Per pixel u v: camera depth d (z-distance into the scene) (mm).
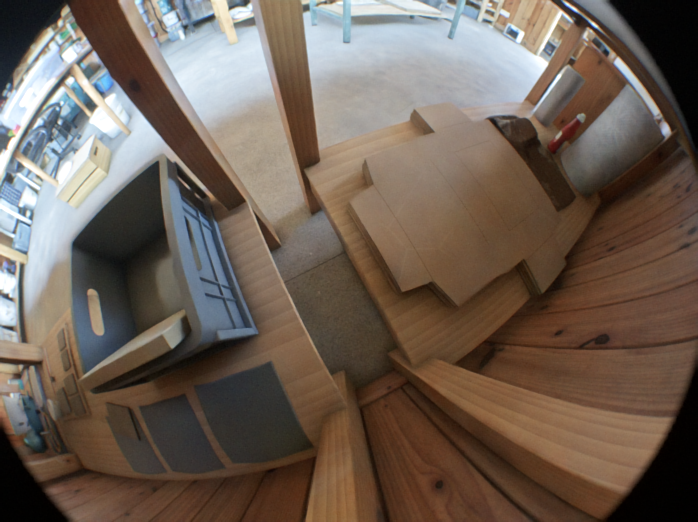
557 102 448
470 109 573
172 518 132
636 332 91
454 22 1002
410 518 117
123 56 84
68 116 952
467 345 401
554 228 465
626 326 117
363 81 931
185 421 311
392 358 554
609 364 110
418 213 431
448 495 127
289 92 297
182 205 286
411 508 131
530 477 77
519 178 459
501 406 153
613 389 79
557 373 186
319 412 326
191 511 168
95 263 290
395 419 357
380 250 413
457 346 401
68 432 227
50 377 258
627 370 75
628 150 214
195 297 214
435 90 924
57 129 886
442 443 223
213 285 299
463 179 453
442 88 933
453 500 116
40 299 649
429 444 236
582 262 376
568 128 413
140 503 146
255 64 1018
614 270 221
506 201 440
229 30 1022
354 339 640
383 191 444
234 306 339
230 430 312
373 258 449
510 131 502
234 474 284
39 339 568
